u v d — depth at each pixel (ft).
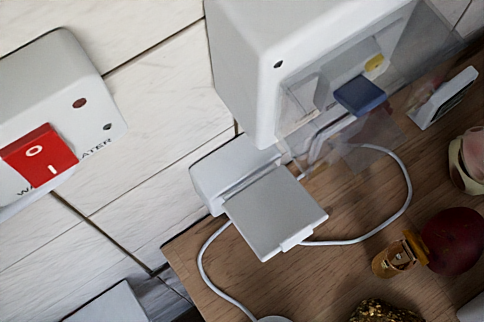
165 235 2.480
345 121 1.951
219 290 2.492
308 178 2.649
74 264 2.061
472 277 2.527
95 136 1.101
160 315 4.379
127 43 1.105
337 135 2.031
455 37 2.600
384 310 2.412
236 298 2.494
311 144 2.057
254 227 1.793
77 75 0.921
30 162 0.997
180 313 5.000
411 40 2.229
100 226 1.886
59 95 0.916
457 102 2.678
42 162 1.016
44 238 1.682
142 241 2.335
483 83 2.790
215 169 1.900
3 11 0.854
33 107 0.906
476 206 2.617
